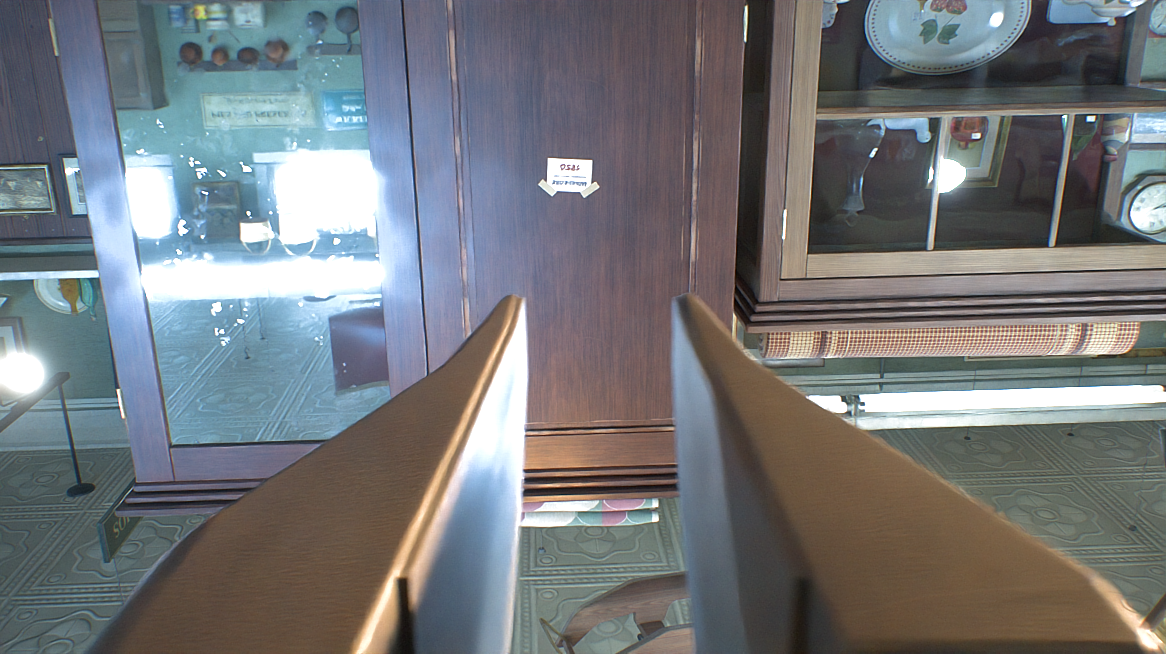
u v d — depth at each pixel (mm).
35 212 4278
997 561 69
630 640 3136
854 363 4726
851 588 67
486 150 1582
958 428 4608
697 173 1608
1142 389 3550
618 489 1780
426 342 1685
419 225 1615
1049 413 3484
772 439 89
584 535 3752
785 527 75
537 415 1741
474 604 95
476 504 96
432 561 77
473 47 1529
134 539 3781
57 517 3954
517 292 1664
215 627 64
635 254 1650
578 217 1625
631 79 1555
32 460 4454
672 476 1791
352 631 63
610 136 1583
